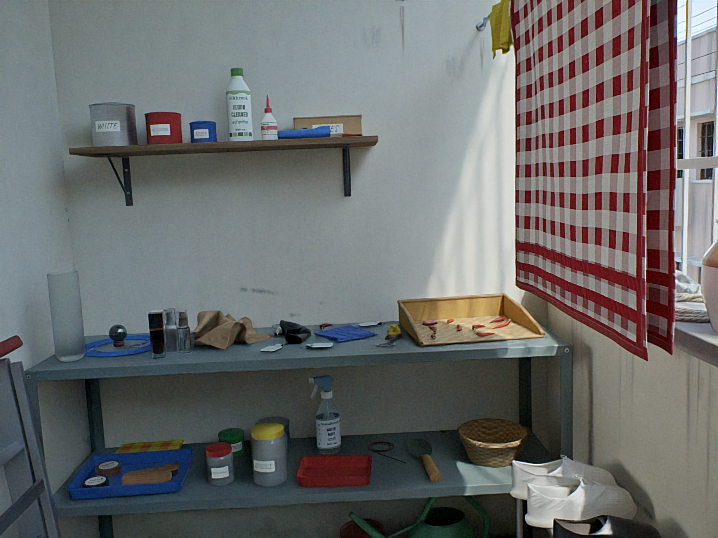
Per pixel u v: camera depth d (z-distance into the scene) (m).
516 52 1.541
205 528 2.138
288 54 1.959
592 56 1.089
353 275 2.048
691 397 1.230
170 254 2.023
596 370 1.694
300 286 2.048
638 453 1.468
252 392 2.085
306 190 2.011
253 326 2.059
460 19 1.961
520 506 1.607
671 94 0.909
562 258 1.284
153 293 2.036
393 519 2.154
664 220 0.958
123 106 1.845
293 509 2.139
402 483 1.734
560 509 1.348
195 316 2.049
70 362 1.701
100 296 2.032
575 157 1.189
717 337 1.092
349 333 1.878
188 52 1.949
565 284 1.273
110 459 1.924
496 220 2.040
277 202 2.013
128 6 1.928
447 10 1.957
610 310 1.054
